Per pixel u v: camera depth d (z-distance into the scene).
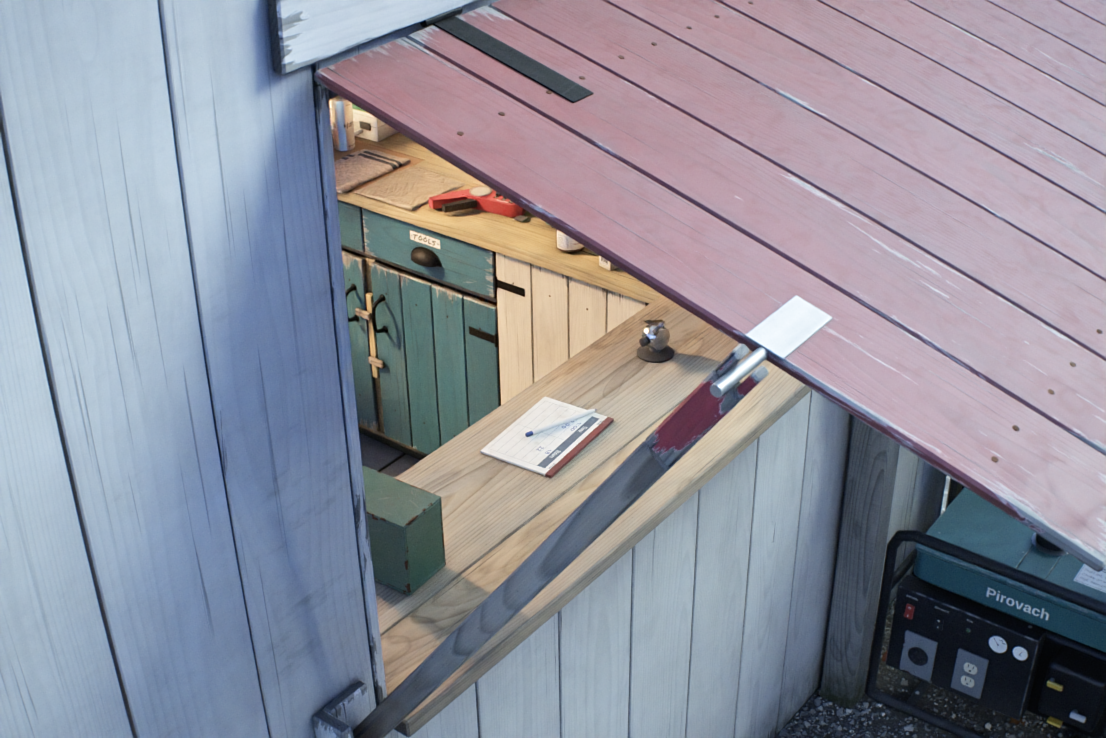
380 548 2.134
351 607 1.831
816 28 1.788
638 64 1.613
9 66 1.192
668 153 1.478
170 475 1.504
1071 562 3.104
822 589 3.221
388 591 2.161
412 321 3.904
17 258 1.263
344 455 1.730
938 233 1.471
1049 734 3.265
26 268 1.283
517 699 2.250
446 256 3.712
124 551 1.480
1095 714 3.039
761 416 2.560
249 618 1.677
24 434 1.328
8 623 1.375
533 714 2.307
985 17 1.944
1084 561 1.146
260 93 1.444
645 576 2.477
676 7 1.748
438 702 1.970
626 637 2.491
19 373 1.303
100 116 1.290
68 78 1.247
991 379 1.297
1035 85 1.808
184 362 1.473
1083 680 3.022
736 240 1.382
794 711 3.336
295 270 1.567
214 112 1.403
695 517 2.565
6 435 1.310
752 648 2.987
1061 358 1.347
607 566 2.244
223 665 1.661
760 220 1.418
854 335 1.304
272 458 1.627
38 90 1.225
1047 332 1.375
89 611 1.462
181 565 1.556
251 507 1.623
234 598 1.643
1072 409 1.288
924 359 1.299
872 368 1.272
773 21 1.776
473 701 2.144
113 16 1.266
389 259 3.852
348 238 3.920
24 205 1.251
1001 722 3.316
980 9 1.962
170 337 1.447
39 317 1.305
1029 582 2.971
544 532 2.283
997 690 3.176
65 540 1.408
